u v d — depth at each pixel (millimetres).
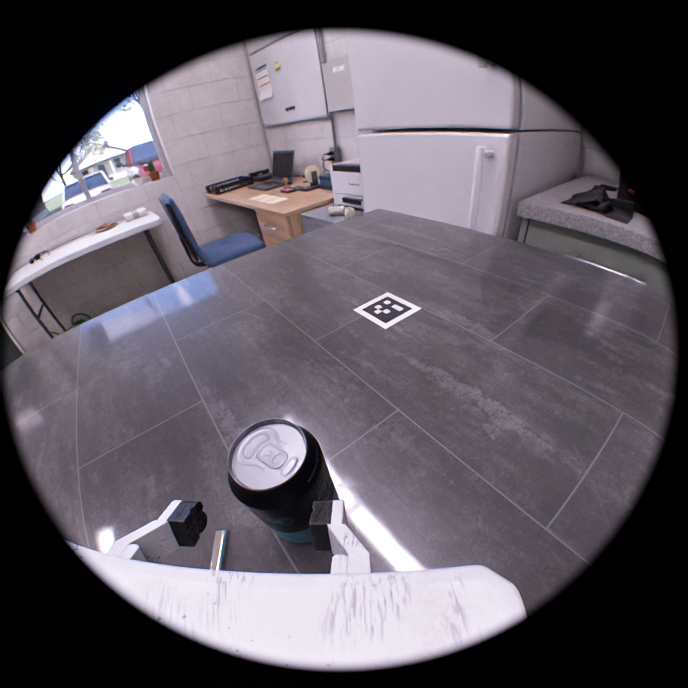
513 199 733
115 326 509
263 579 87
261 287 541
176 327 473
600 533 179
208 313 494
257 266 619
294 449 165
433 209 876
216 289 561
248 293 530
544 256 506
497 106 571
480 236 602
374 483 242
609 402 264
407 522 215
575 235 654
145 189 2155
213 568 197
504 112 568
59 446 307
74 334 512
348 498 235
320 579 87
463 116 646
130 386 375
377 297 463
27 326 2038
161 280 2598
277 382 347
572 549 177
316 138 2007
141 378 385
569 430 250
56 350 478
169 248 2505
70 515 238
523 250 532
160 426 316
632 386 272
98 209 2016
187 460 279
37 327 2100
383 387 321
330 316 440
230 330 445
